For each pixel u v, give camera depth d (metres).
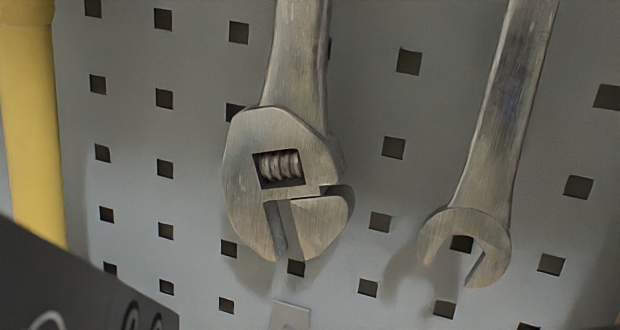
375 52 0.227
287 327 0.294
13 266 0.051
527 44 0.175
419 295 0.265
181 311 0.321
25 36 0.216
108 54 0.269
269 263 0.287
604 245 0.228
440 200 0.243
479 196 0.197
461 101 0.224
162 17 0.273
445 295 0.261
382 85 0.231
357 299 0.278
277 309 0.294
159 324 0.107
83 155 0.299
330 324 0.290
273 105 0.209
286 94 0.207
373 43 0.226
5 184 0.327
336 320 0.287
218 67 0.252
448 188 0.240
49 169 0.241
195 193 0.285
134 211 0.303
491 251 0.202
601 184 0.219
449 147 0.233
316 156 0.209
